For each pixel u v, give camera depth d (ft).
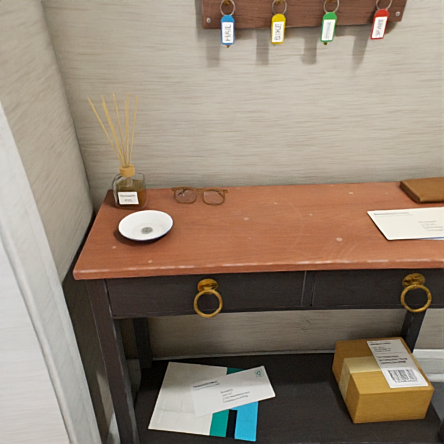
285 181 3.508
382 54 2.999
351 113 3.215
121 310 2.770
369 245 2.726
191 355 4.662
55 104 2.815
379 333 4.620
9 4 2.310
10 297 2.248
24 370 2.561
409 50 2.999
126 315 2.807
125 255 2.633
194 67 2.963
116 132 3.193
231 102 3.111
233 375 4.321
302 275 2.692
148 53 2.901
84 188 3.317
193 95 3.068
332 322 4.497
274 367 4.411
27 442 2.937
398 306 2.896
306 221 2.963
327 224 2.931
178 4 2.756
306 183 3.530
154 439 3.820
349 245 2.725
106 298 2.703
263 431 3.869
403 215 3.003
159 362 4.467
